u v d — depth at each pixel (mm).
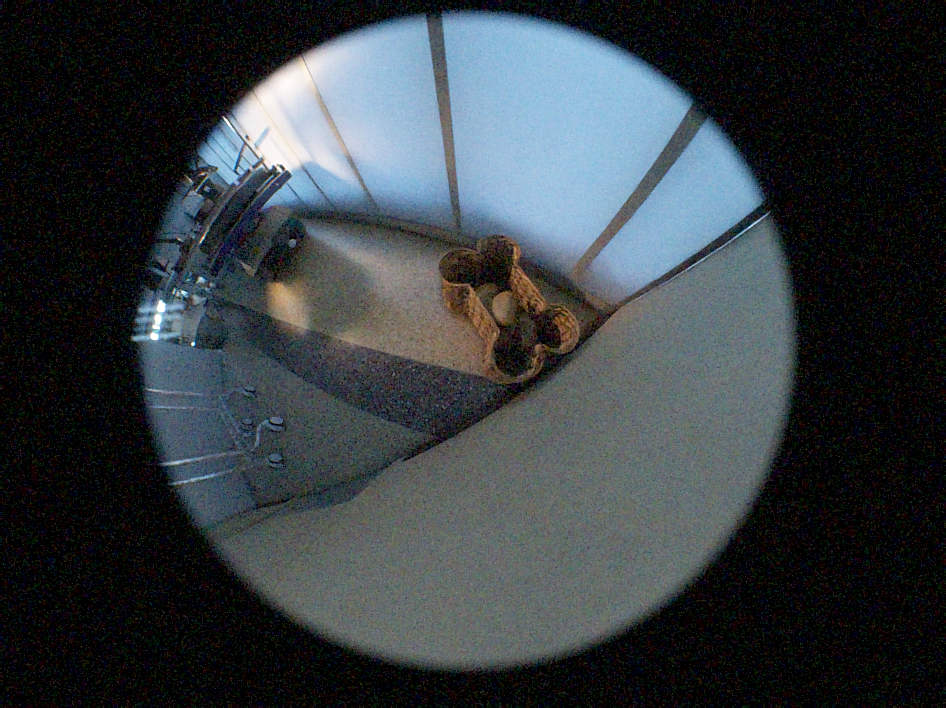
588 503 78
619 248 384
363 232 899
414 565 78
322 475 573
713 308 92
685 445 50
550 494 113
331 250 887
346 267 836
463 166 391
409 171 463
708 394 55
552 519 84
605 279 534
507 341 603
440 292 764
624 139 118
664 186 141
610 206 291
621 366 231
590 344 501
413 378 684
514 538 83
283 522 204
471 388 668
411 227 823
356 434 632
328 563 69
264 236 588
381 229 891
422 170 447
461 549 90
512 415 408
